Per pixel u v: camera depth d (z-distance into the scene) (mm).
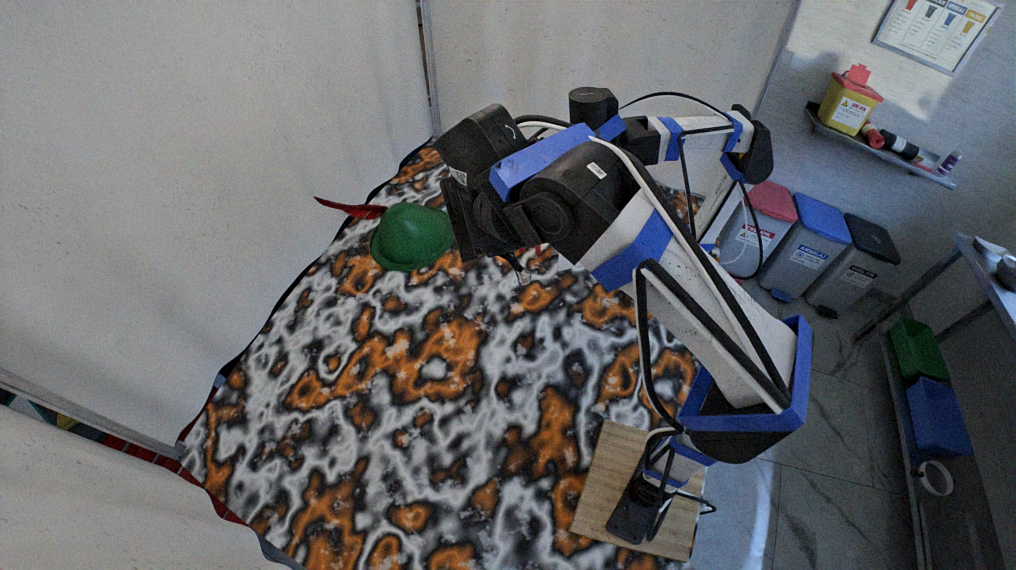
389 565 502
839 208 1674
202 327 633
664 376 732
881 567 957
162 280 518
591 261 260
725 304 218
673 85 916
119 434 444
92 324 408
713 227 691
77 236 363
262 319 796
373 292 871
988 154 1033
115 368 446
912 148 1139
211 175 572
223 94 526
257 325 782
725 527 1183
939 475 989
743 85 822
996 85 859
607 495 570
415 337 795
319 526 533
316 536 521
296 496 564
